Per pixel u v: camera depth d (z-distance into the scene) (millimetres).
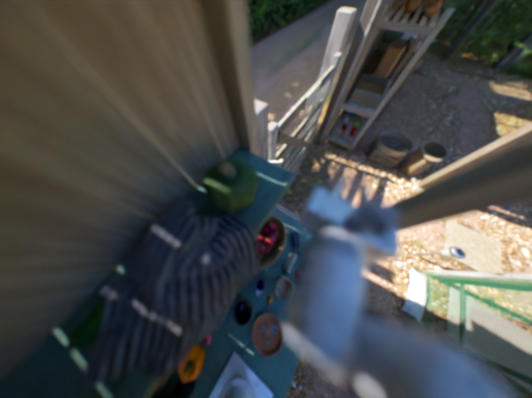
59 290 249
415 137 2217
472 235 1484
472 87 2846
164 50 212
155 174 293
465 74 3116
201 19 231
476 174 211
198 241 259
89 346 260
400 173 1908
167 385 495
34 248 198
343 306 138
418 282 1242
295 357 519
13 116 141
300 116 2541
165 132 269
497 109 2484
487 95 2705
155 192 313
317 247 192
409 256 1400
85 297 295
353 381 137
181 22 213
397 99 2717
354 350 125
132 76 197
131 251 272
